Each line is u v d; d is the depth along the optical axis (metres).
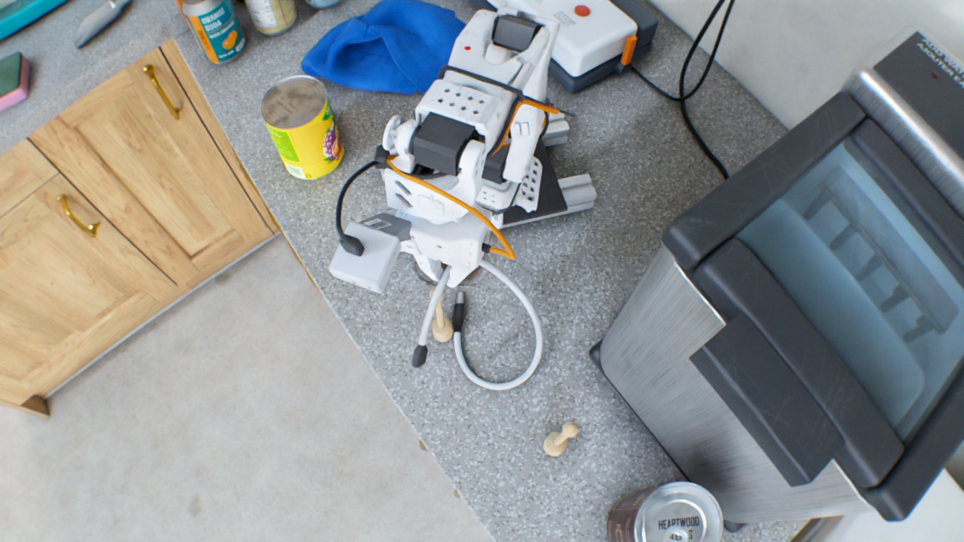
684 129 0.724
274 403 1.487
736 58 0.742
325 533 1.357
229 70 0.767
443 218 0.410
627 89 0.749
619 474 0.558
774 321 0.312
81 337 1.314
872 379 0.425
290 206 0.677
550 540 0.533
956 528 0.567
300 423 1.468
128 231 1.176
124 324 1.402
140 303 1.387
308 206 0.677
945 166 0.339
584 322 0.622
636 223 0.669
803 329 0.310
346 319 0.622
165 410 1.471
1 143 0.755
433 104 0.373
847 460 0.288
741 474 0.425
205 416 1.468
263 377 1.515
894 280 0.425
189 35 0.802
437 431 0.576
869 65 0.364
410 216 0.428
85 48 0.807
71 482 1.373
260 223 1.482
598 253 0.653
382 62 0.749
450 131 0.367
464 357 0.607
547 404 0.587
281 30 0.782
